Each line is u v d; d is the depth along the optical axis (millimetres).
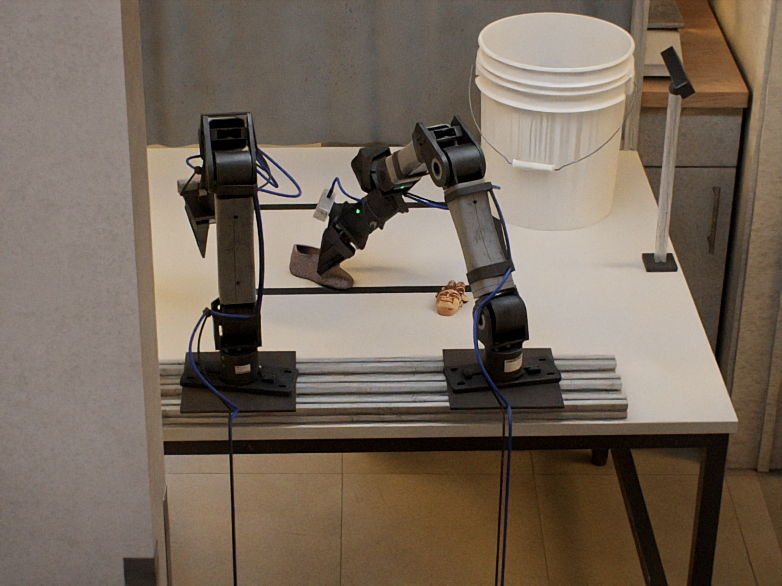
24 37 1866
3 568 2185
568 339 3376
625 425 3143
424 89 4044
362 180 3480
